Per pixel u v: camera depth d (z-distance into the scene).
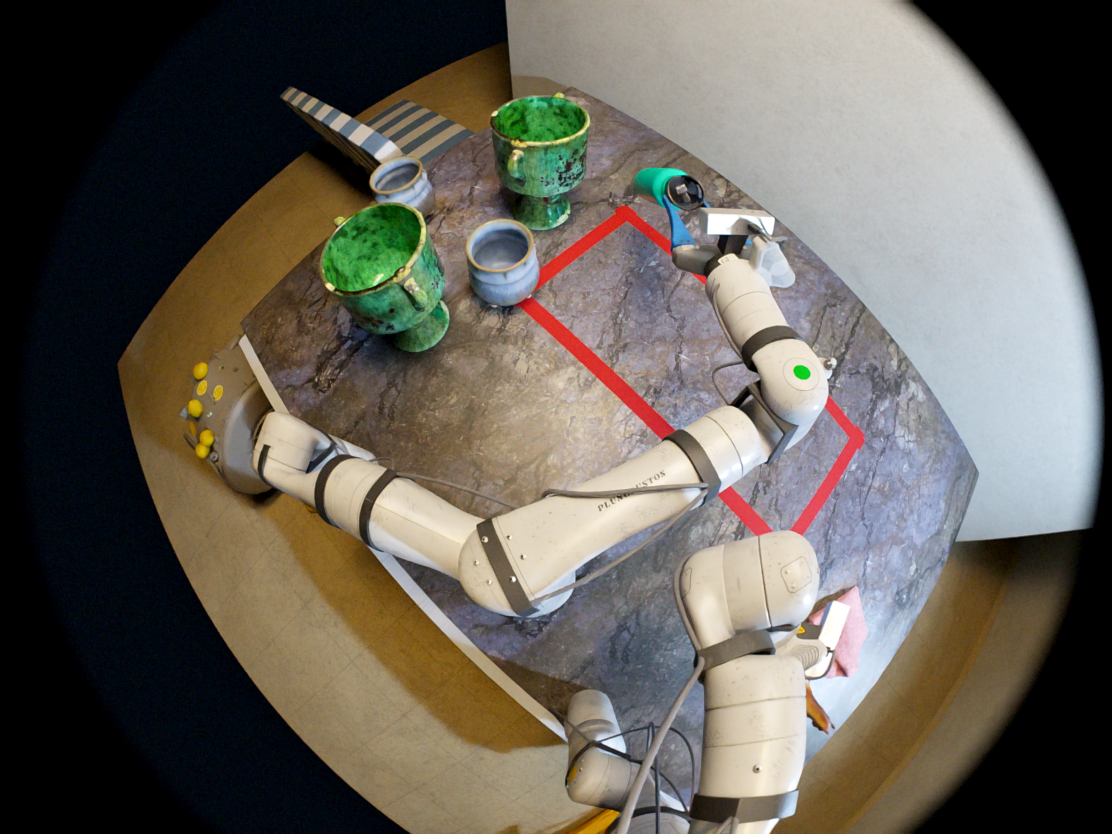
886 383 0.882
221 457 1.058
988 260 0.522
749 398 0.866
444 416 0.853
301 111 1.278
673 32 0.751
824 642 0.338
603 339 0.894
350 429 0.845
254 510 1.484
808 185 0.883
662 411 0.858
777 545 0.247
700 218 0.423
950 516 0.792
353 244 0.687
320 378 0.872
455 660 1.370
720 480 0.341
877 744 1.181
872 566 0.771
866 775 1.127
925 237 0.670
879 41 0.370
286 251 1.793
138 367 1.651
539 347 0.889
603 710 0.625
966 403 0.836
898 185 0.639
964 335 0.726
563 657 0.741
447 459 0.832
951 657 1.267
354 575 1.438
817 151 0.771
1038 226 0.327
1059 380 0.442
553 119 0.778
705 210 0.410
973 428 0.849
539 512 0.352
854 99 0.556
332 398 0.861
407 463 0.829
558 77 1.200
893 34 0.327
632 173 1.016
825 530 0.796
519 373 0.875
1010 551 1.390
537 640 0.749
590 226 0.967
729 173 1.076
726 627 0.248
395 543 0.418
